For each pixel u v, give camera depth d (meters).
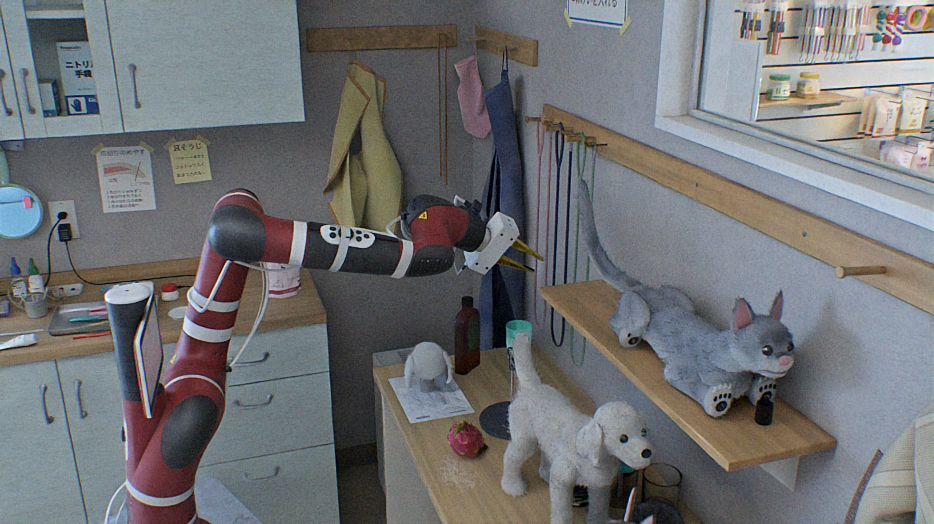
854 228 1.216
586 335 1.665
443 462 1.897
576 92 2.036
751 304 1.469
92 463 2.303
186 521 1.741
